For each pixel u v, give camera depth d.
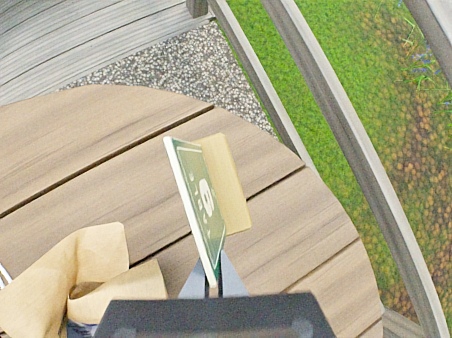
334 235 0.356
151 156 0.319
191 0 1.183
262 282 0.330
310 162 1.010
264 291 0.330
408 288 0.727
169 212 0.317
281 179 0.373
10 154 0.286
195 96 1.264
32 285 0.209
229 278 0.114
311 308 0.071
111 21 1.218
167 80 1.245
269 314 0.069
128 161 0.314
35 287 0.210
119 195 0.308
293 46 0.706
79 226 0.295
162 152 0.322
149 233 0.310
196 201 0.123
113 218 0.304
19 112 0.292
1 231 0.275
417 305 0.716
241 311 0.070
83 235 0.292
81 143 0.305
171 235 0.315
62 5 1.176
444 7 0.309
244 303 0.073
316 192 0.357
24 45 1.128
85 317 0.229
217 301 0.073
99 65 1.187
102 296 0.228
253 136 0.347
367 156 0.653
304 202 0.352
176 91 1.248
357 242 0.363
